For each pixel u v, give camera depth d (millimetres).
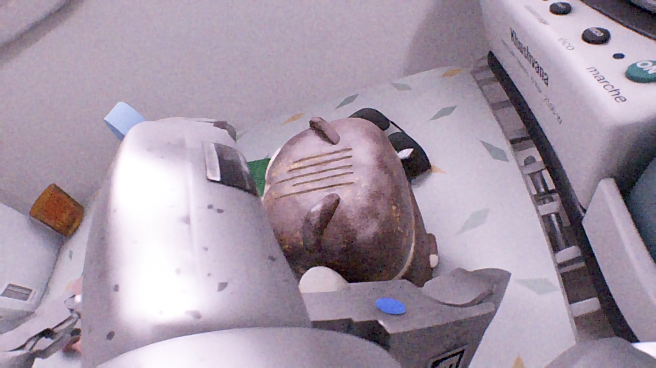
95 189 768
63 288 450
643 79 147
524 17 233
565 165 234
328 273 156
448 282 92
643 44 165
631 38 171
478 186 292
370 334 69
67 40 441
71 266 477
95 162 686
